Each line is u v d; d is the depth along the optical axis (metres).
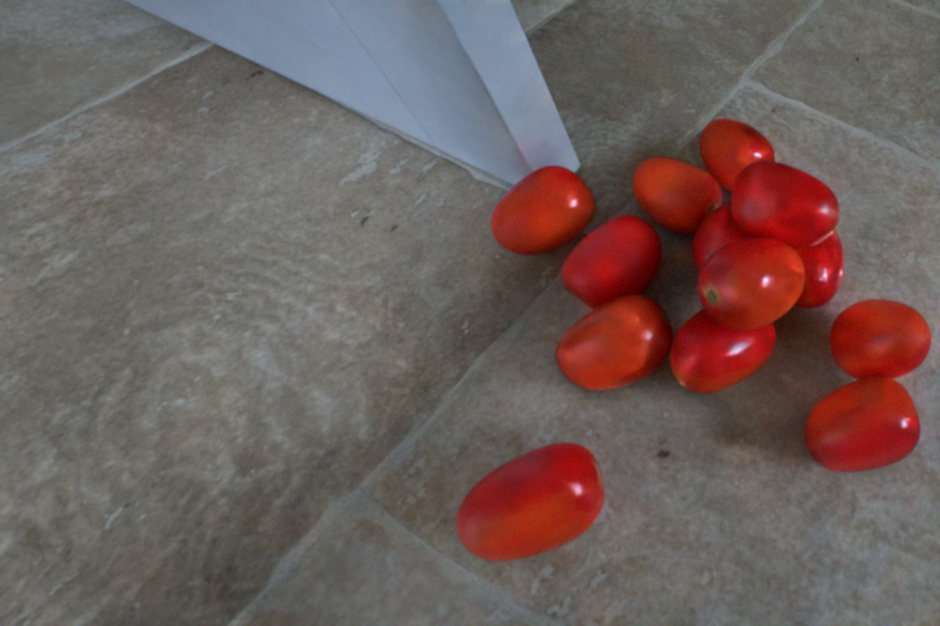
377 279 0.363
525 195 0.350
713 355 0.300
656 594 0.284
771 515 0.309
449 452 0.311
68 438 0.297
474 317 0.355
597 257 0.330
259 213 0.381
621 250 0.336
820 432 0.298
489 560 0.262
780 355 0.361
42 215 0.365
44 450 0.293
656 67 0.500
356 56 0.352
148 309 0.338
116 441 0.298
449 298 0.361
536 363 0.343
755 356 0.318
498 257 0.381
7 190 0.373
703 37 0.529
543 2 0.535
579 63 0.493
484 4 0.288
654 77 0.493
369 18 0.306
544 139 0.371
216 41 0.447
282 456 0.302
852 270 0.402
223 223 0.375
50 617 0.257
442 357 0.340
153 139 0.406
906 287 0.399
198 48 0.461
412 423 0.317
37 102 0.414
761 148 0.393
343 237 0.378
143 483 0.289
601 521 0.299
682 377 0.302
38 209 0.367
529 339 0.351
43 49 0.443
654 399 0.338
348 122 0.432
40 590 0.262
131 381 0.315
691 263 0.392
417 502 0.296
